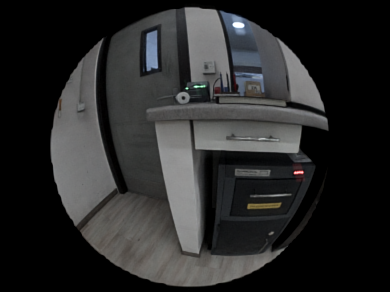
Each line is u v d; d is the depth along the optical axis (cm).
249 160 44.1
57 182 59.0
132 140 119.7
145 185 136.9
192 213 52.0
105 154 129.0
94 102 108.0
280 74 35.3
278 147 31.4
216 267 58.6
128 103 106.7
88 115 102.9
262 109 27.5
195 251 67.7
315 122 22.4
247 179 43.2
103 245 66.6
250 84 59.2
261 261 51.0
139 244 80.0
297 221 42.6
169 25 69.9
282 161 40.0
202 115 32.5
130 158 129.1
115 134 124.5
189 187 46.9
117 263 51.5
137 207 125.3
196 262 65.6
